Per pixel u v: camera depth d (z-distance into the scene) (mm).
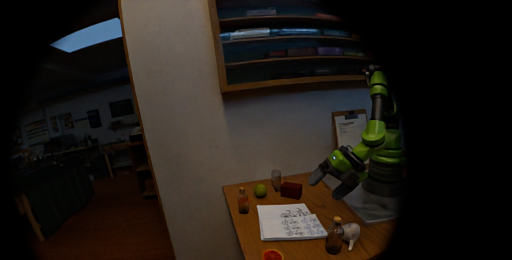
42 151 4423
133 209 2468
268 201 711
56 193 2224
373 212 488
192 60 779
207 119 854
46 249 1707
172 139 874
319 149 918
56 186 2231
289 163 933
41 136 4452
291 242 475
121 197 2962
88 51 2775
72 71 3205
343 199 598
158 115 840
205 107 839
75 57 2848
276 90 829
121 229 2004
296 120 872
